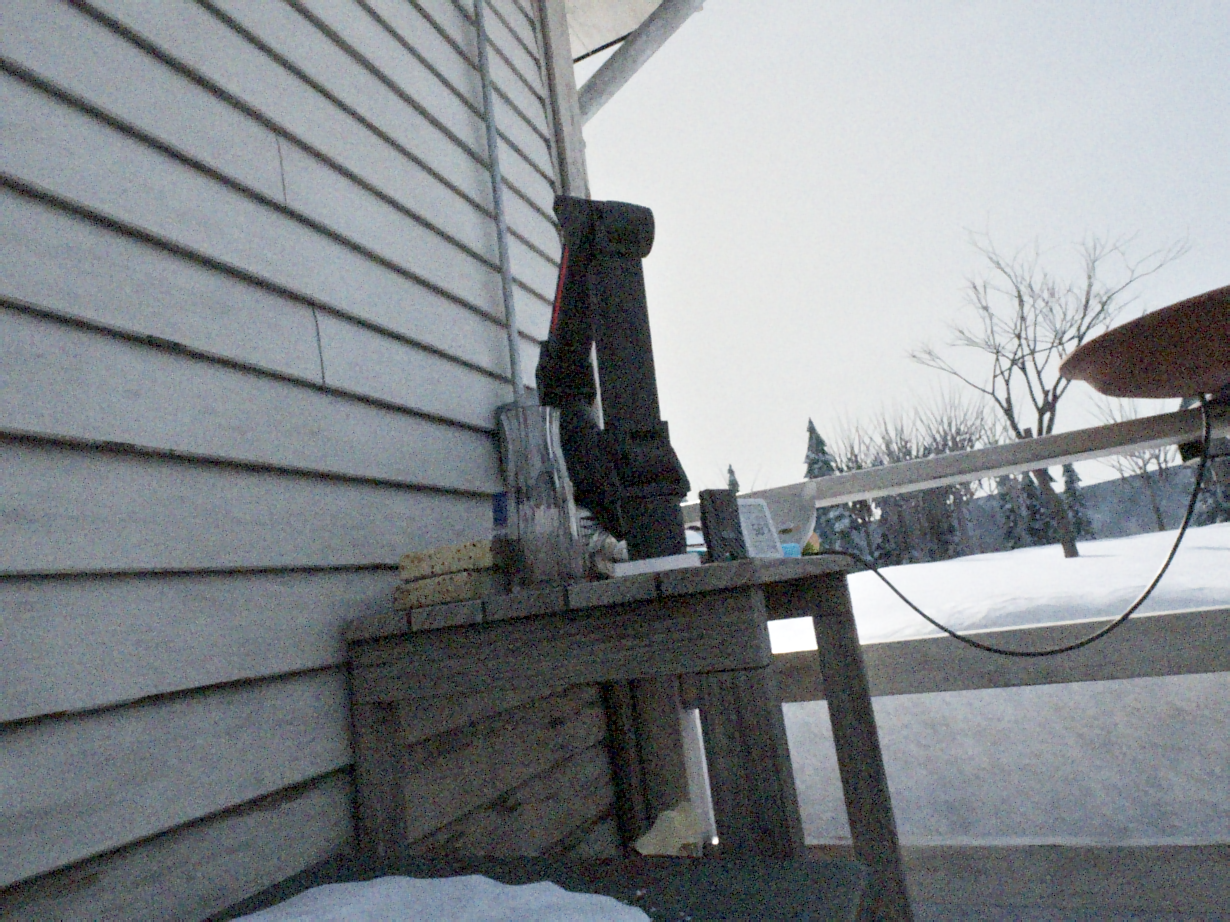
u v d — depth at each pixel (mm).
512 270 1248
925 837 1126
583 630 636
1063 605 1447
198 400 651
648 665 607
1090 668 1044
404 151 1038
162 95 683
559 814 1040
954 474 1109
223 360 686
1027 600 1518
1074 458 1101
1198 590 1384
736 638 579
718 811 566
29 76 576
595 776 1160
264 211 775
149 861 539
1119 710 1224
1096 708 1243
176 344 640
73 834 493
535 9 1603
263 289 755
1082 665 1049
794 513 1133
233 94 758
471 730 911
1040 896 1030
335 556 756
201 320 670
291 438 736
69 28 614
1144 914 1068
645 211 748
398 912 363
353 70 965
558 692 1122
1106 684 1264
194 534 620
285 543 704
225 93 754
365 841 701
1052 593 1539
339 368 818
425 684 698
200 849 574
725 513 762
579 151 1618
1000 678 1089
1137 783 1151
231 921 384
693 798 1242
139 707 558
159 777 553
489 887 409
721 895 396
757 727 563
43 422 527
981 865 1065
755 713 565
